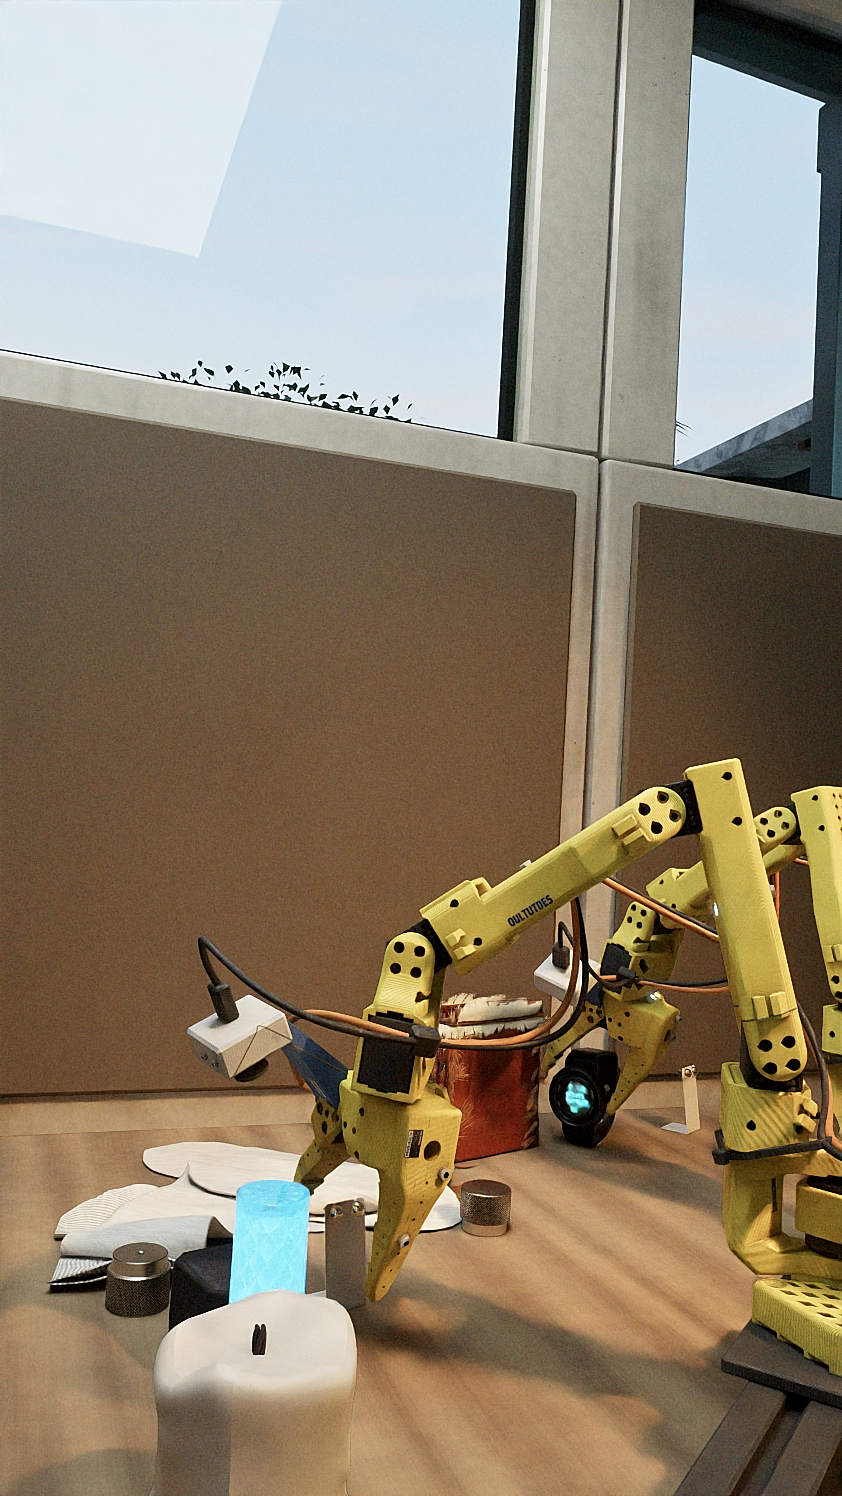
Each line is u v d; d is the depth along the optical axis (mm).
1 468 846
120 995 862
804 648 1091
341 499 937
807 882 1083
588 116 1047
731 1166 497
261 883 902
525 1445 467
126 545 876
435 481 966
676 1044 1028
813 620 1096
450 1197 743
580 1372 531
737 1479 384
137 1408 478
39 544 854
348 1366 391
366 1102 522
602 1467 454
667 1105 1033
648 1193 791
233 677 901
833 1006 735
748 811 500
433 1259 654
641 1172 838
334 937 921
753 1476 396
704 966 1041
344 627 934
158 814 877
